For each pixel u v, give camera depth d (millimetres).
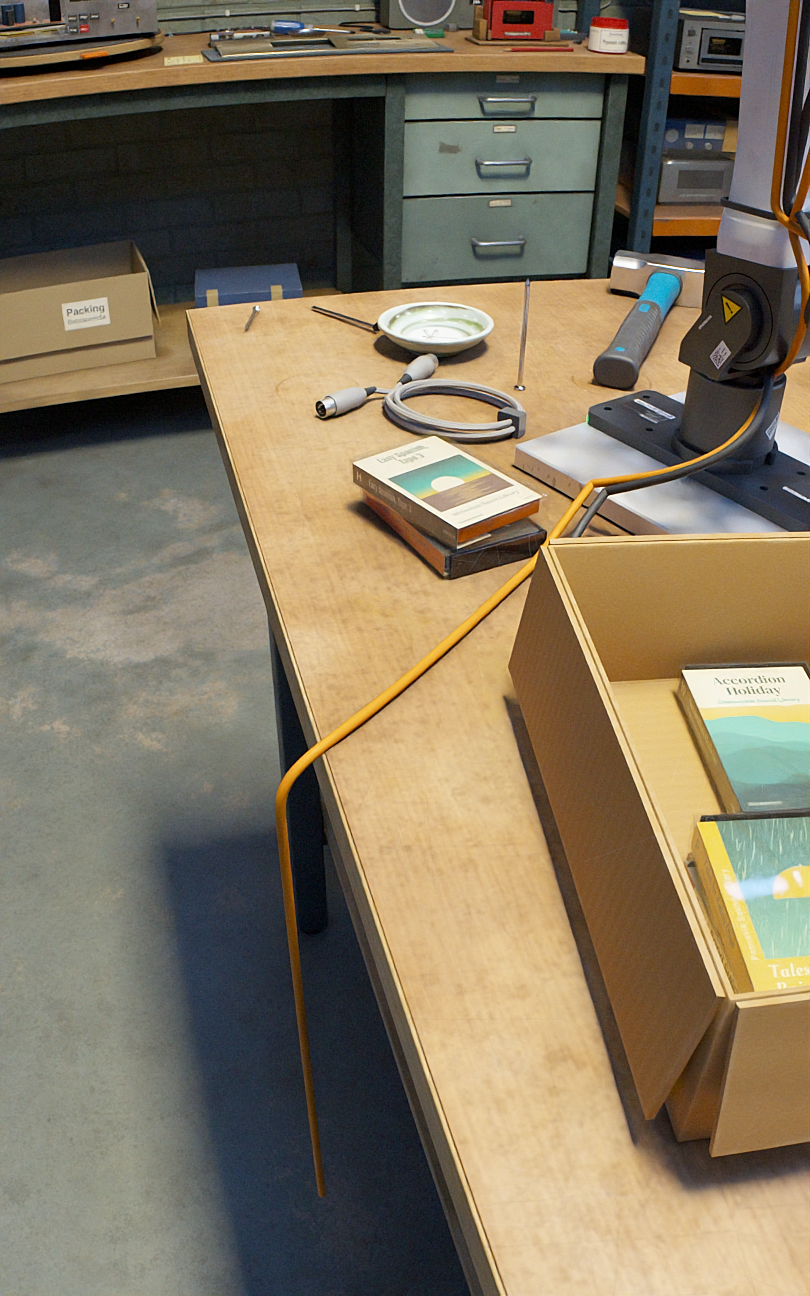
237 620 1995
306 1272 1145
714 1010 336
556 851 492
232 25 2301
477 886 476
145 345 2377
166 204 2551
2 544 2177
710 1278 353
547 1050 417
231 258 2694
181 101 1908
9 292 2424
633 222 2438
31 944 1448
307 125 2519
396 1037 1122
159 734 1763
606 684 440
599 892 428
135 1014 1376
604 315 985
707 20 2174
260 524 687
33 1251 1141
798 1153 387
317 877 1405
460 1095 402
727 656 574
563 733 475
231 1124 1271
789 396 869
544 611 504
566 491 722
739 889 431
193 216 2592
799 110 524
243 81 1915
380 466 679
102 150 2412
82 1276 1125
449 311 927
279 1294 1126
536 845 494
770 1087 348
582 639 461
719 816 460
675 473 636
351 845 491
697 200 2517
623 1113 398
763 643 571
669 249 2665
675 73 2214
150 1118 1271
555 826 503
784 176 569
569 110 2144
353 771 525
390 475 670
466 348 882
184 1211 1189
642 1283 351
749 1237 364
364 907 483
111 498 2317
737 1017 330
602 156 2216
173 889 1529
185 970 1430
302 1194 1212
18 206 2440
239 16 2291
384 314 902
